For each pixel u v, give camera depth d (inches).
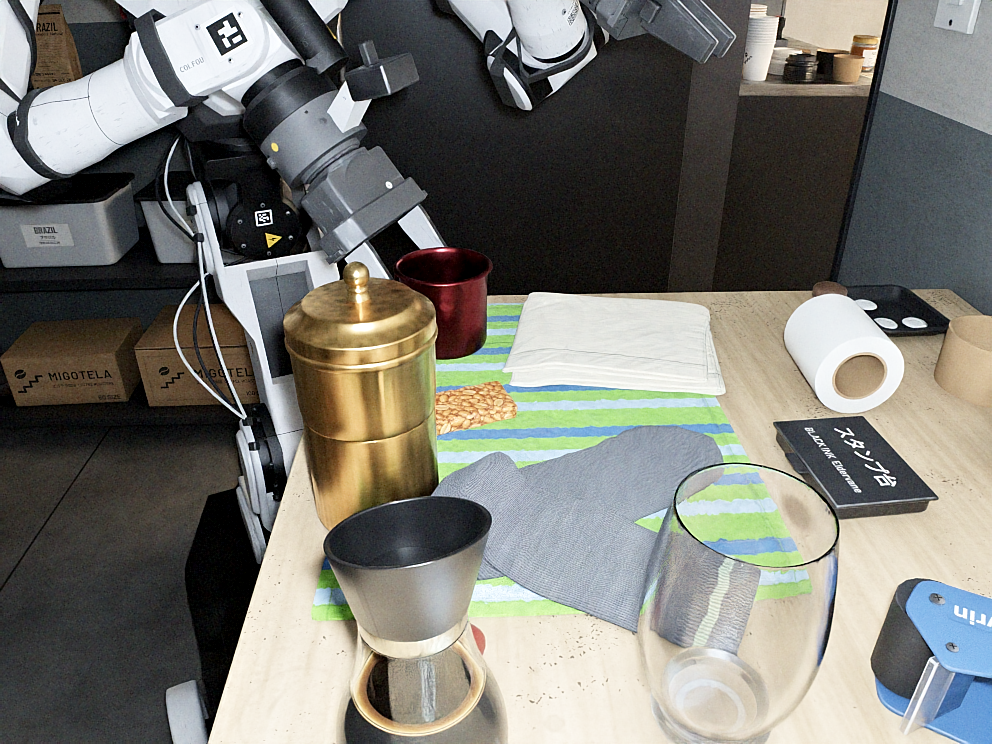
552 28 30.81
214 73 24.46
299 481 21.85
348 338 16.69
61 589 64.47
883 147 39.04
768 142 78.11
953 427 24.15
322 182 25.79
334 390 17.16
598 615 17.32
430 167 74.29
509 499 19.50
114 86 25.44
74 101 25.55
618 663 16.39
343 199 25.92
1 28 27.61
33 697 55.08
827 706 15.39
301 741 14.76
